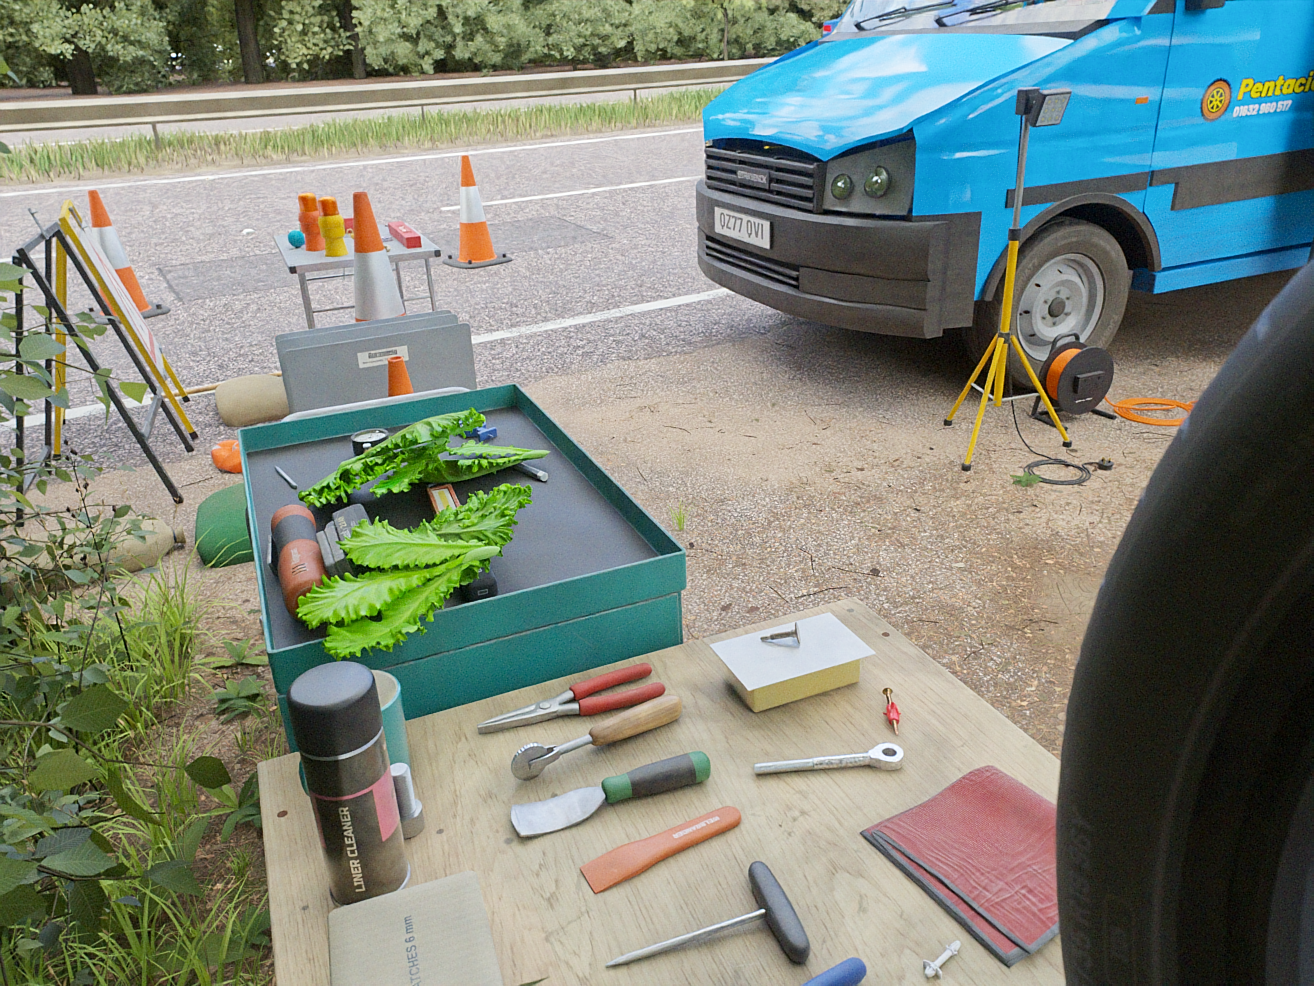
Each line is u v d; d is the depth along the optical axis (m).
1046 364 3.923
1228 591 0.268
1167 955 0.326
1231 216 4.274
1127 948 0.333
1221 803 0.304
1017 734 0.992
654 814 0.912
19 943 1.340
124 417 3.475
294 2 28.576
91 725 1.465
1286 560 0.253
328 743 0.759
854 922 0.794
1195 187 4.122
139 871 1.863
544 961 0.774
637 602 1.161
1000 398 3.697
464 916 0.738
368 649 0.980
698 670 1.114
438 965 0.700
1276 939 0.309
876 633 1.166
